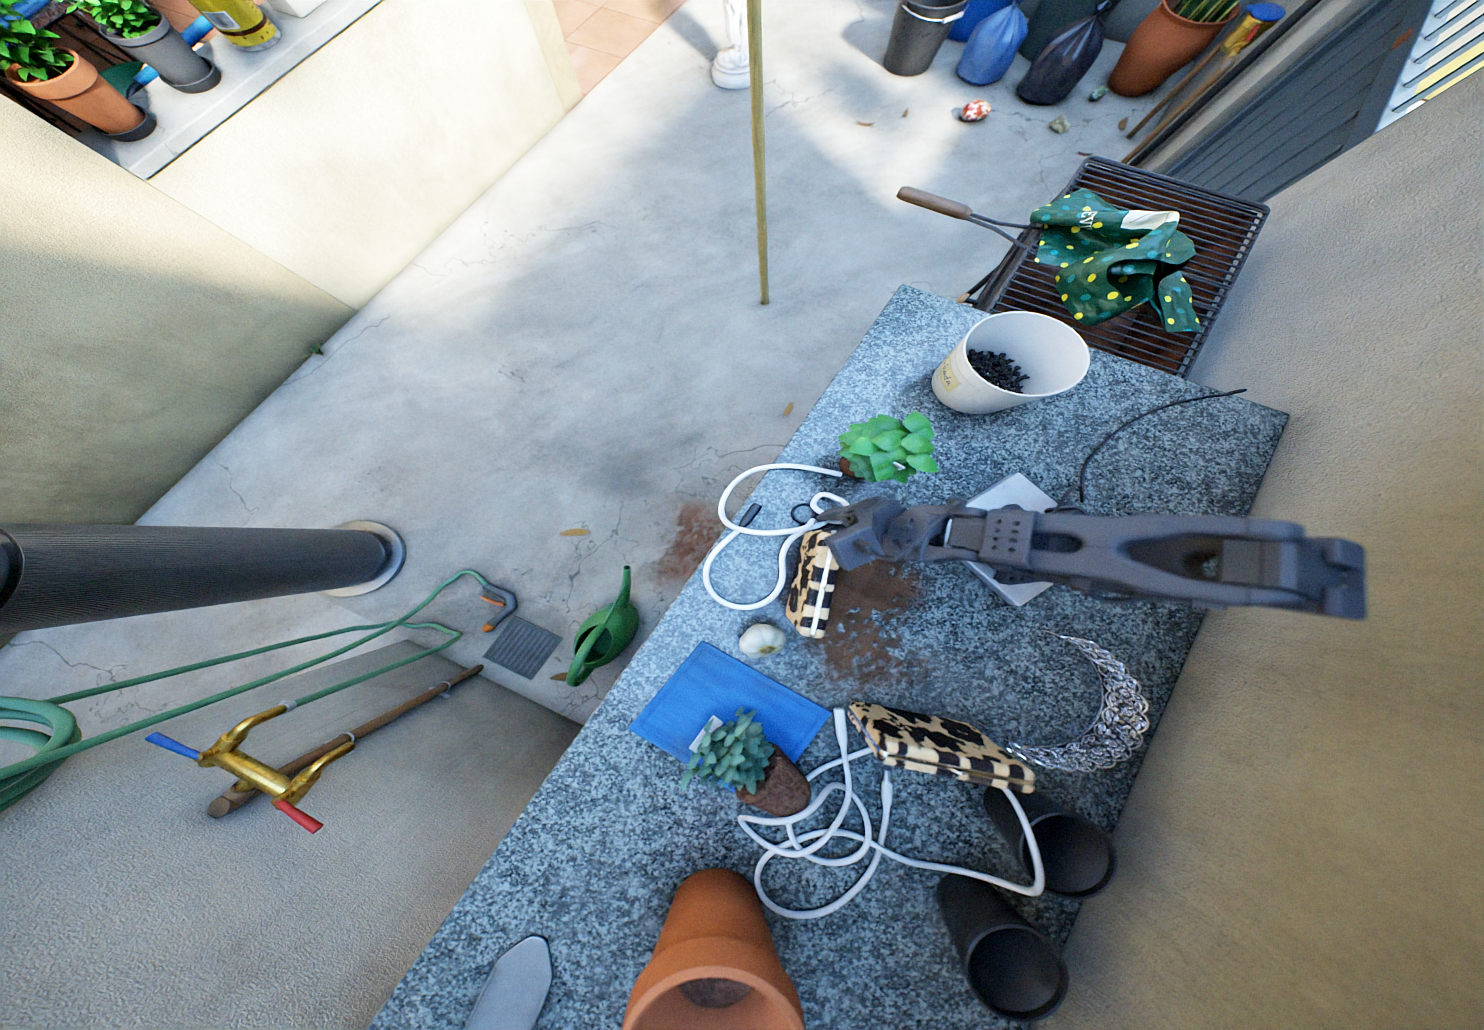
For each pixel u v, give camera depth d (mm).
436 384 1439
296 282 1307
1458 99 552
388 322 1501
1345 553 190
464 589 1269
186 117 957
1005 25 1560
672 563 1282
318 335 1450
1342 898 265
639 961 364
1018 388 476
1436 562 318
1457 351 387
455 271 1551
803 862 381
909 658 422
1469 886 234
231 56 1004
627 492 1338
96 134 947
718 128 1708
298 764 688
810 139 1689
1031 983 319
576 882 379
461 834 714
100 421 1129
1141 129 1684
